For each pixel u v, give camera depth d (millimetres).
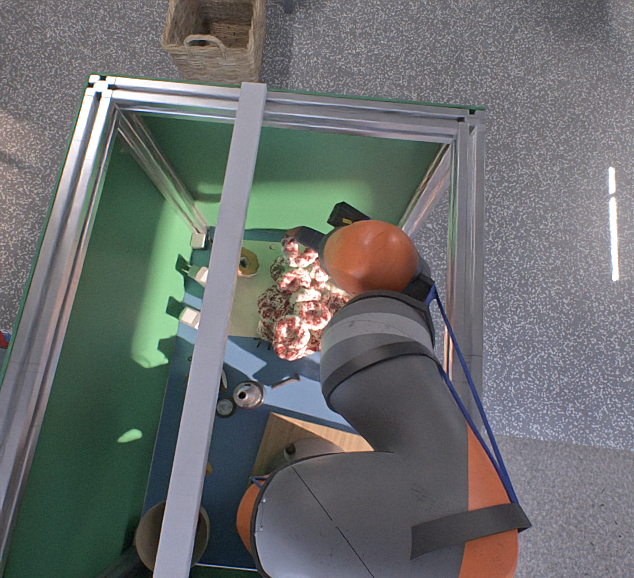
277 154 842
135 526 1044
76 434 732
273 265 1214
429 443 399
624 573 1705
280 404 1151
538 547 1724
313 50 2318
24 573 631
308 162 860
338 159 838
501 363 1908
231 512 1082
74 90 2230
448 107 659
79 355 715
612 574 1703
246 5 2248
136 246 886
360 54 2316
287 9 2349
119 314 843
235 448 1121
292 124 675
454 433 408
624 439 1834
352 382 456
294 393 1159
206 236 1249
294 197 1027
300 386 1164
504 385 1884
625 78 2304
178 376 1165
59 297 577
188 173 957
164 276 1058
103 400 815
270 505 358
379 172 873
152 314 1008
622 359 1921
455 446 397
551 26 2384
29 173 2106
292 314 1213
